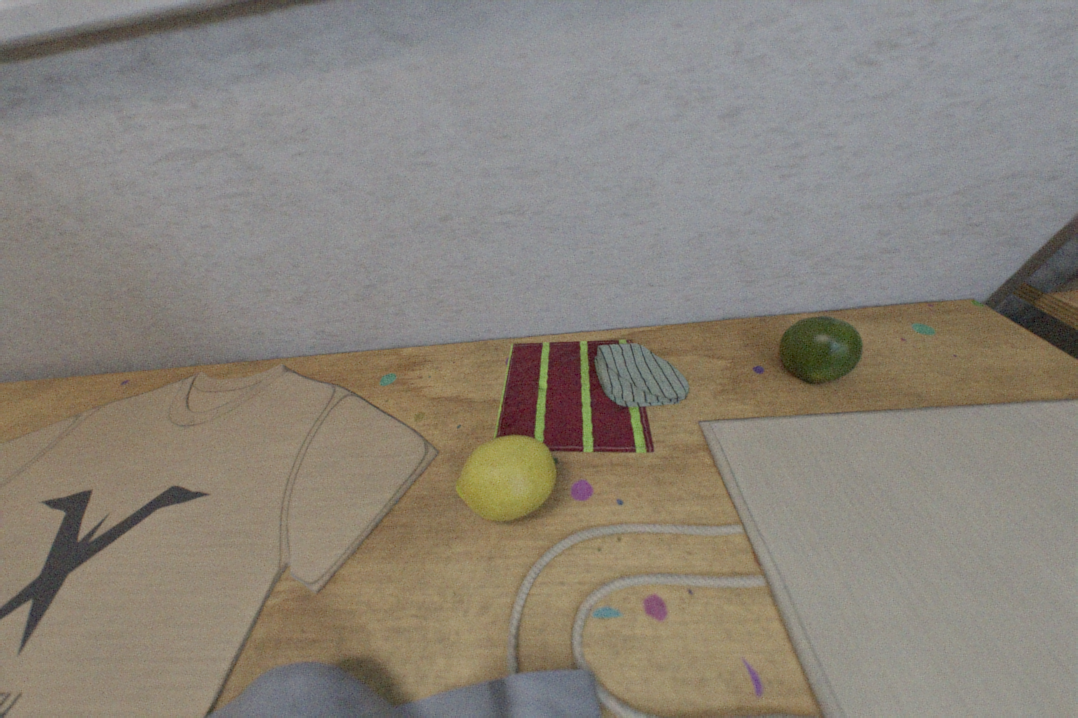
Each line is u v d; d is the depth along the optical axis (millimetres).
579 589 268
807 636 229
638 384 398
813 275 446
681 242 415
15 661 277
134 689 254
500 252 427
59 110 324
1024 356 372
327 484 360
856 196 374
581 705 202
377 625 267
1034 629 219
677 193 373
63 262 443
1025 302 431
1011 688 203
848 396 363
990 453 298
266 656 262
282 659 259
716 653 232
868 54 290
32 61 299
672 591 259
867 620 232
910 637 223
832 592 245
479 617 263
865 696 207
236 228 407
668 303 481
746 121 325
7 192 380
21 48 292
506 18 276
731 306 484
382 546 311
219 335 535
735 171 357
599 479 331
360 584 290
